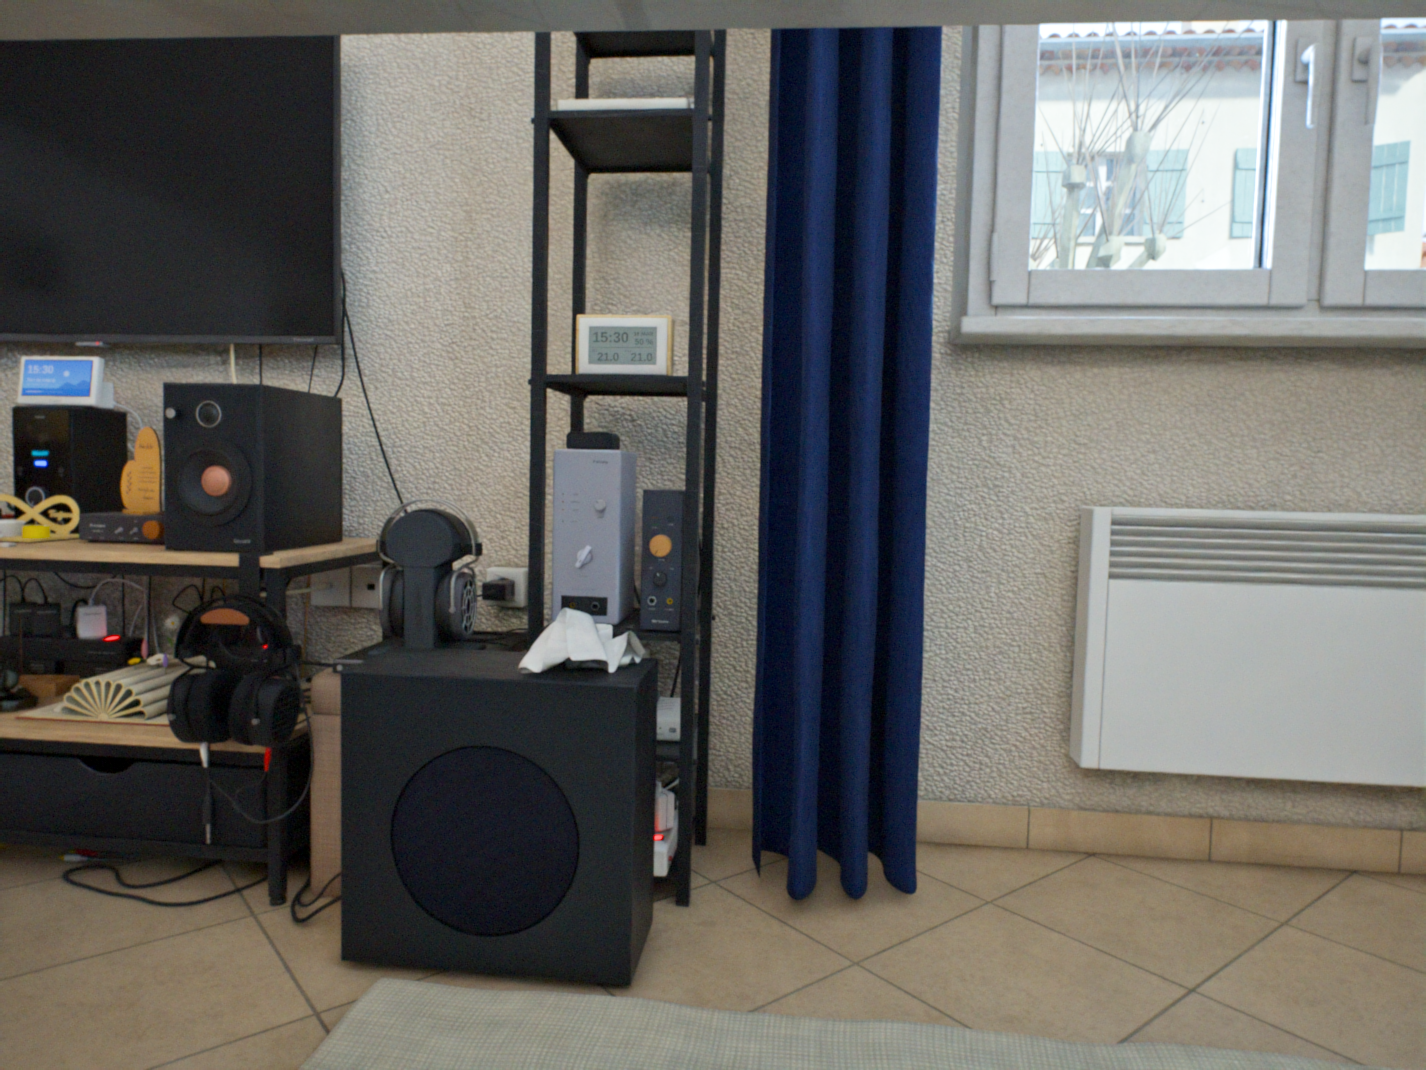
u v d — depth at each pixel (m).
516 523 1.745
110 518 1.498
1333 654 1.504
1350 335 1.460
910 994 1.187
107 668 1.730
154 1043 1.050
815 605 1.353
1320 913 1.440
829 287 1.351
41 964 1.208
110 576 1.844
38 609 1.746
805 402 1.328
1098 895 1.485
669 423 1.702
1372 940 1.358
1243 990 1.215
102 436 1.658
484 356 1.733
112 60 1.653
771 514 1.519
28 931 1.292
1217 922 1.403
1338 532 1.553
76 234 1.680
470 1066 1.016
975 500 1.650
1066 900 1.464
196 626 1.311
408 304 1.743
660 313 1.692
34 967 1.201
